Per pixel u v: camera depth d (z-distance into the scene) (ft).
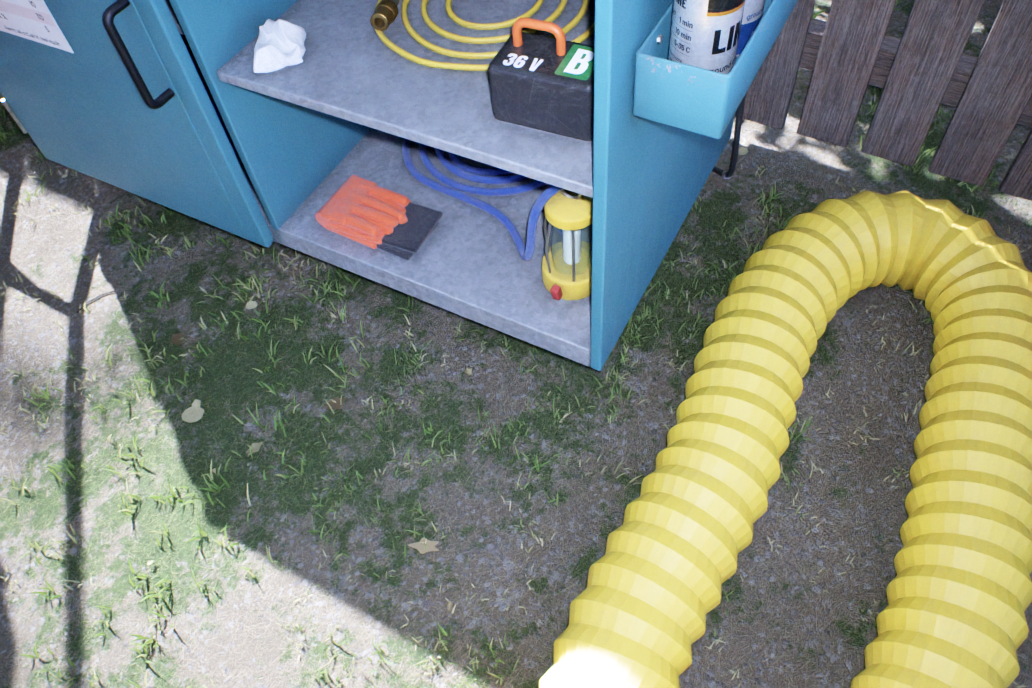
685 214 3.895
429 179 4.001
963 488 2.918
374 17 3.186
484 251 3.740
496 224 3.836
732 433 3.098
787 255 3.605
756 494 3.041
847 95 4.204
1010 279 3.442
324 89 3.064
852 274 3.693
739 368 3.269
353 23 3.318
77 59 3.459
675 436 3.261
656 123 2.814
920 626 2.678
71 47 3.403
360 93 3.031
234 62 3.222
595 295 3.037
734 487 3.012
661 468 3.152
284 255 4.471
